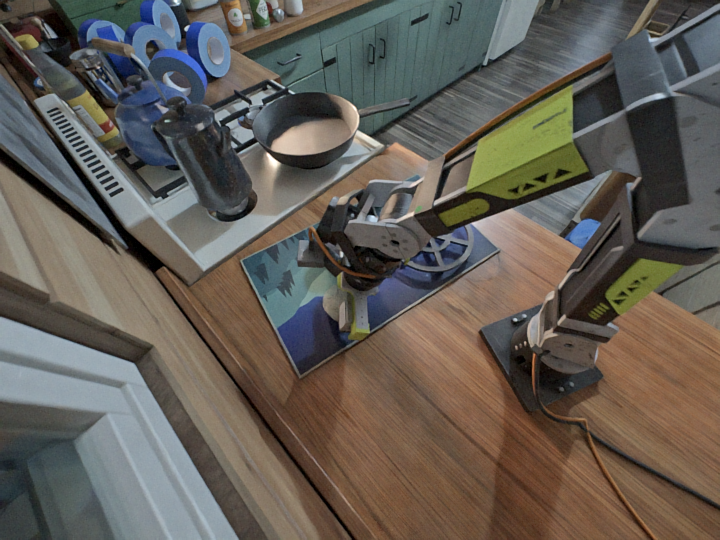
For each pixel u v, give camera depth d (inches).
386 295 21.66
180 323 15.69
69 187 14.28
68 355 7.07
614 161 6.84
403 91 82.04
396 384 18.59
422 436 17.08
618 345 19.68
